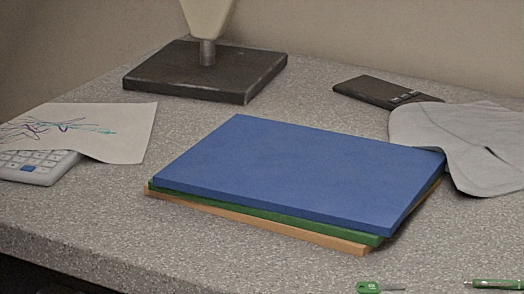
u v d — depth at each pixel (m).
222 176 1.268
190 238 1.203
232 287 1.113
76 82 2.036
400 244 1.214
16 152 1.350
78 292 1.280
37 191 1.290
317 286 1.123
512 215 1.293
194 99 1.587
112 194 1.293
